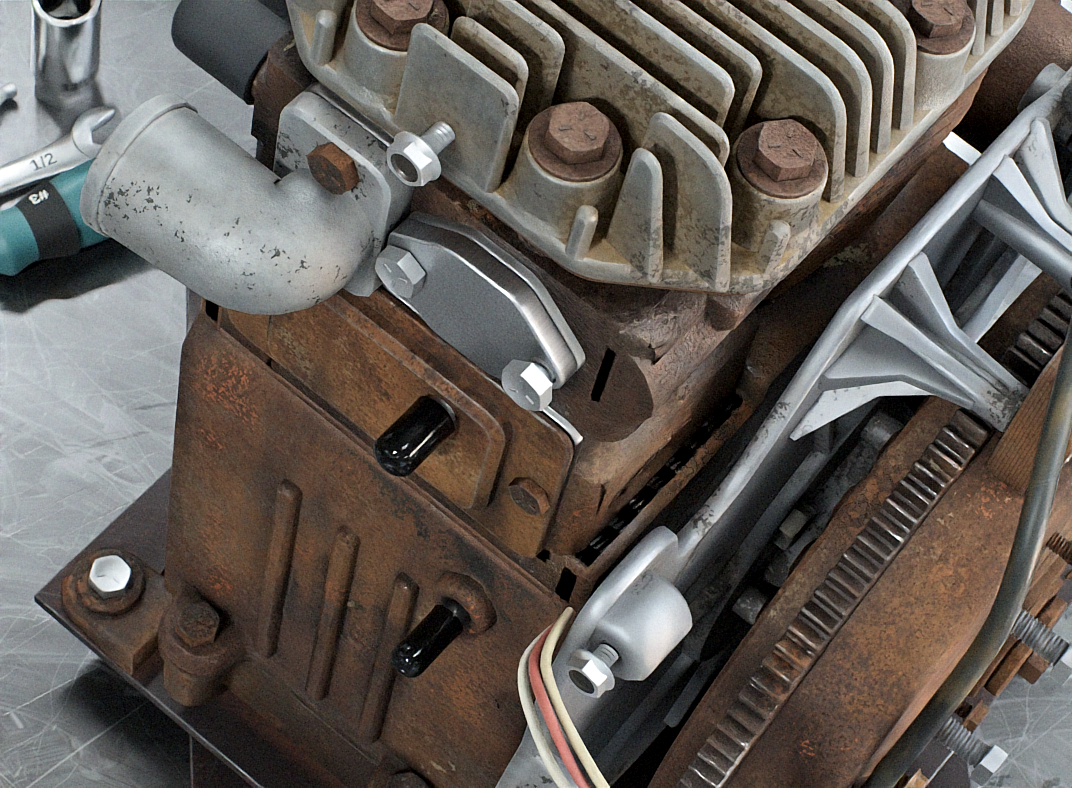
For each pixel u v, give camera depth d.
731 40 0.682
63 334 1.152
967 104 0.796
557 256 0.695
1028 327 0.825
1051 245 0.823
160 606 1.041
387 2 0.687
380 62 0.693
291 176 0.728
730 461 0.870
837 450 0.880
